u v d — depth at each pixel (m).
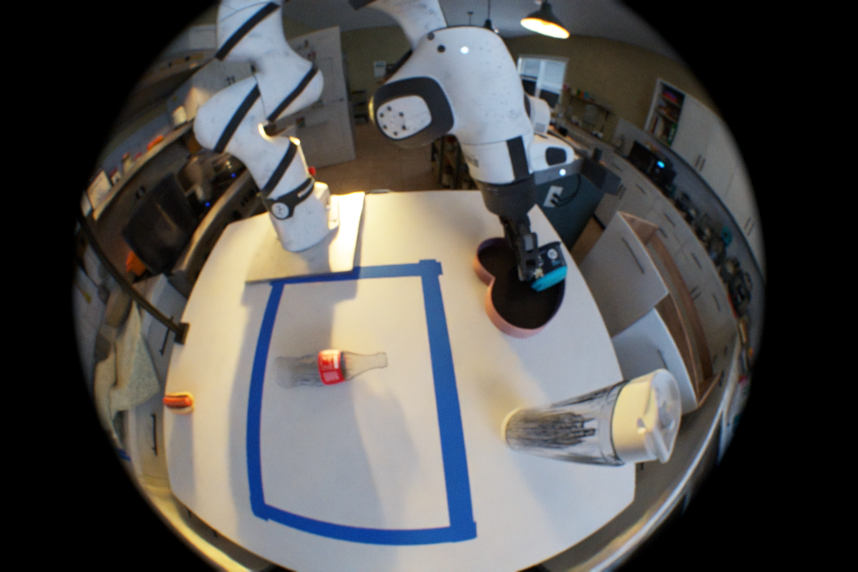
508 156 0.177
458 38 0.093
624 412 0.072
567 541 0.099
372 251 0.451
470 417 0.268
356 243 0.458
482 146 0.179
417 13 0.110
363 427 0.259
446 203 0.555
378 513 0.179
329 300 0.381
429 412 0.274
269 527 0.121
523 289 0.391
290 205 0.355
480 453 0.235
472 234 0.483
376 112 0.183
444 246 0.459
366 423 0.263
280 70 0.163
